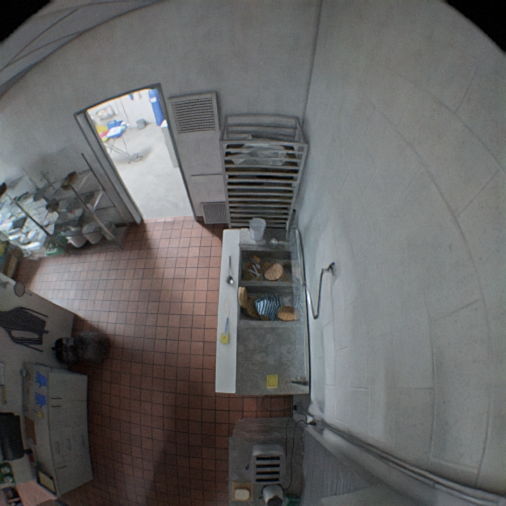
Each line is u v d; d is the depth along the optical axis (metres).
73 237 2.701
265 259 2.220
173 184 3.530
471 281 0.320
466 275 0.336
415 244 0.535
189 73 1.169
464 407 0.287
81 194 2.297
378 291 0.776
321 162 1.354
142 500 1.847
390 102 0.467
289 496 1.229
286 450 1.437
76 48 0.535
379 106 0.540
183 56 0.993
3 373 1.196
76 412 1.951
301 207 2.078
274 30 0.787
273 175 1.817
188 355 2.575
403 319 0.606
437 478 0.266
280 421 2.106
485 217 0.253
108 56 0.779
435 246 0.445
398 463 0.447
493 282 0.251
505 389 0.180
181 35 0.788
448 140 0.295
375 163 0.693
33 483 1.546
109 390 2.387
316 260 1.646
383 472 0.526
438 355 0.423
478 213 0.272
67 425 1.716
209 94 1.347
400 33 0.202
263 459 1.286
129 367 2.505
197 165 2.240
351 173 0.927
